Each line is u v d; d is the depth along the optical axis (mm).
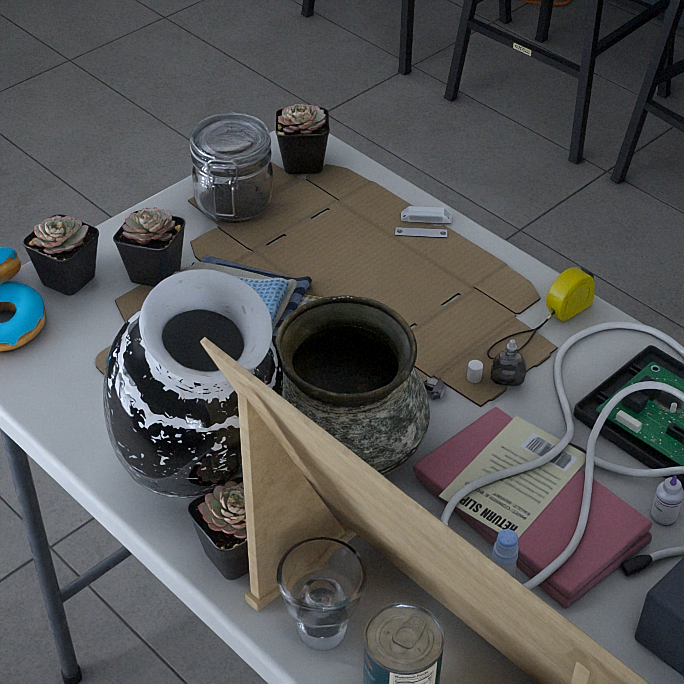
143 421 1139
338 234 1613
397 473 1340
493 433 1349
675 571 1163
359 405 1253
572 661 925
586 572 1224
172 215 1539
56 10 3442
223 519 1208
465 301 1526
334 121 3085
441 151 3001
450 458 1324
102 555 2171
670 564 1260
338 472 1037
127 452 1196
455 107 3131
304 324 1307
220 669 2017
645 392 1398
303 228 1621
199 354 1309
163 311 1129
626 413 1374
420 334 1485
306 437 1016
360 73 3235
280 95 3162
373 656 1067
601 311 1520
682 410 1390
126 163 2958
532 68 3258
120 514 1299
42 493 2265
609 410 1370
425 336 1483
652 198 2881
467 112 3116
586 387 1431
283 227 1622
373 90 3181
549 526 1262
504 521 1265
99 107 3118
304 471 1187
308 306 1307
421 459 1323
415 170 2948
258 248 1593
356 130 3059
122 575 2142
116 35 3354
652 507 1295
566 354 1468
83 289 1540
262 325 1133
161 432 1137
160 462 1174
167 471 1186
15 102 3130
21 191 2880
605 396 1408
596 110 3127
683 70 2785
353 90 3180
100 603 2102
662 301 2636
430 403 1412
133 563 2160
